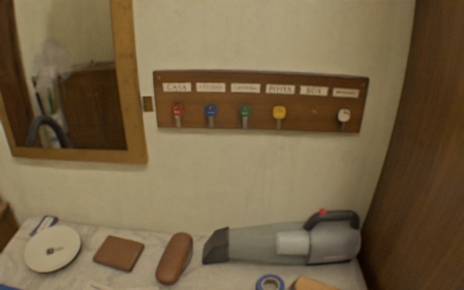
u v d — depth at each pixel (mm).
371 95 556
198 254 684
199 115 583
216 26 510
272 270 639
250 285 602
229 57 538
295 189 678
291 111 569
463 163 341
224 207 714
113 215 751
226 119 584
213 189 688
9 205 741
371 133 598
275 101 561
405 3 458
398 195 538
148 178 682
